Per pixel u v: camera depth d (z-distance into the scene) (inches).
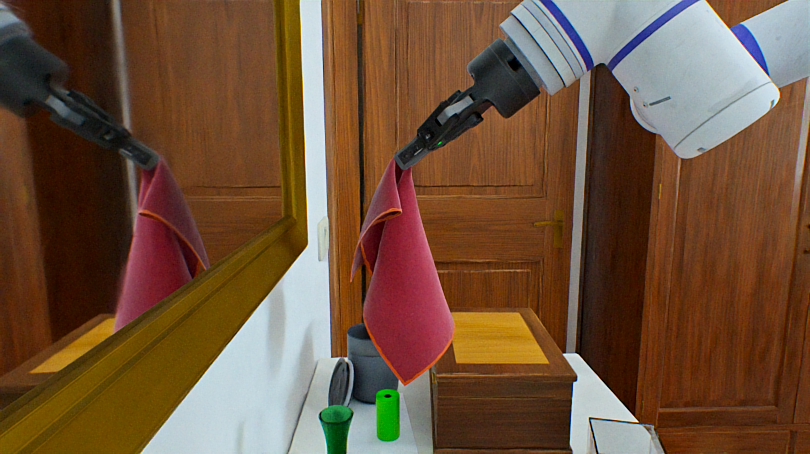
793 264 69.97
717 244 68.87
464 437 26.74
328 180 45.44
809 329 71.40
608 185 81.23
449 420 26.59
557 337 87.76
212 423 16.27
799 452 74.56
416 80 80.07
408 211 23.27
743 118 17.63
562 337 87.80
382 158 81.54
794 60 21.29
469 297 86.27
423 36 79.02
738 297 70.25
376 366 31.58
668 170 66.88
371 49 78.73
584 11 18.83
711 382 72.20
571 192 83.68
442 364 27.17
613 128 79.25
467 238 84.27
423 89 80.34
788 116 66.38
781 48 21.22
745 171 67.36
